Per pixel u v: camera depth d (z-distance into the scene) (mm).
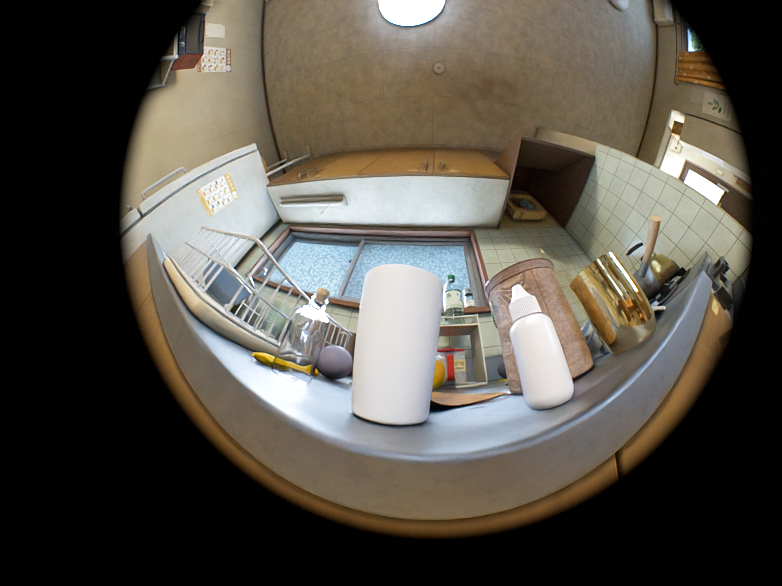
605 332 81
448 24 753
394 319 85
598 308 98
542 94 1067
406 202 898
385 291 99
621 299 80
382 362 65
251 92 686
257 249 715
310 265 811
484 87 1093
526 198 1249
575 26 541
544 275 156
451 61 965
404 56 929
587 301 114
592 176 721
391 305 91
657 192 301
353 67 939
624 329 64
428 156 1107
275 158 1278
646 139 980
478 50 892
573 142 849
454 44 869
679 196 190
